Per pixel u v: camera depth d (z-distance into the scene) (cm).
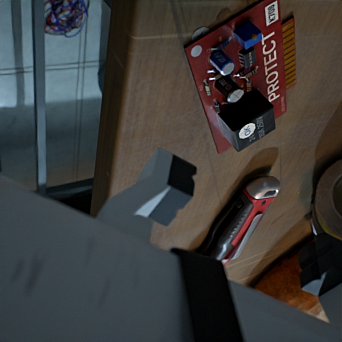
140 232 11.1
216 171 29.9
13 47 105.2
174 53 20.5
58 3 102.1
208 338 8.6
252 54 22.3
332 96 30.4
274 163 33.2
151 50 19.7
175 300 9.3
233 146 26.2
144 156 24.9
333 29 25.1
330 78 28.6
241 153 29.8
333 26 24.9
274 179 32.5
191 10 19.3
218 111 24.6
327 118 32.2
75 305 8.1
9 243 8.3
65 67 116.2
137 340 8.3
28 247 8.4
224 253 35.5
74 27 108.3
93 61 119.2
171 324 8.9
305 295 46.9
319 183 37.0
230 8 20.3
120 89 21.1
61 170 143.2
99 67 121.6
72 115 129.1
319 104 30.3
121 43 19.8
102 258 9.1
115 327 8.3
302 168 36.2
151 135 23.9
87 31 111.8
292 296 47.3
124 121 22.1
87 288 8.5
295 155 33.9
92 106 130.4
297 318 10.9
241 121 24.4
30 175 138.0
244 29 21.0
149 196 12.2
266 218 39.9
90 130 136.9
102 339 8.0
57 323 7.8
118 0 19.2
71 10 103.9
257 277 51.1
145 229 11.2
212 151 27.9
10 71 109.2
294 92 27.7
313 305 46.9
